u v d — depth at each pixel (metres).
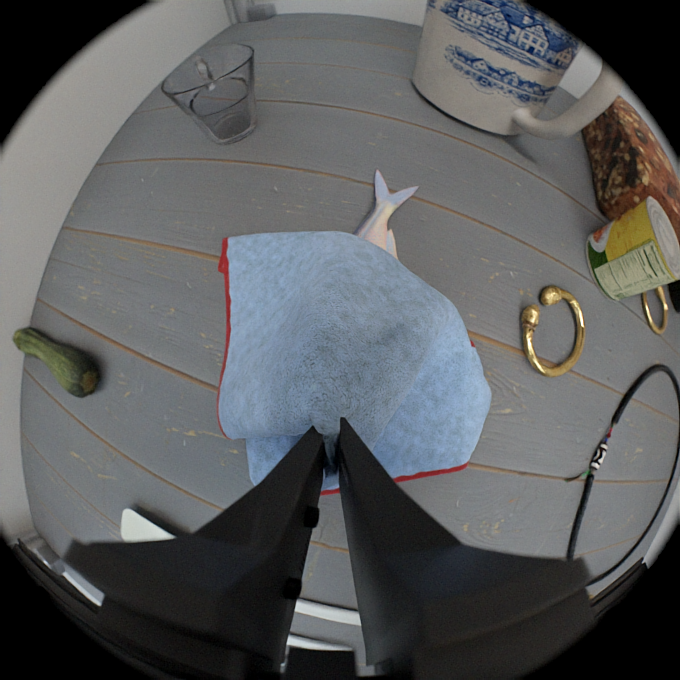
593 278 0.206
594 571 0.166
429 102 0.230
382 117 0.228
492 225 0.213
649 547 0.153
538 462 0.191
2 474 0.145
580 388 0.196
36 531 0.180
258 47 0.253
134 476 0.197
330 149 0.223
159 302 0.212
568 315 0.204
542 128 0.159
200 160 0.227
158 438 0.200
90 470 0.197
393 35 0.253
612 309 0.203
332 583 0.184
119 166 0.233
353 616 0.172
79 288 0.217
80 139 0.187
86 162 0.220
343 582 0.184
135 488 0.195
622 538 0.169
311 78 0.238
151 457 0.198
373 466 0.069
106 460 0.198
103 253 0.220
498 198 0.216
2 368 0.170
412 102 0.230
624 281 0.167
